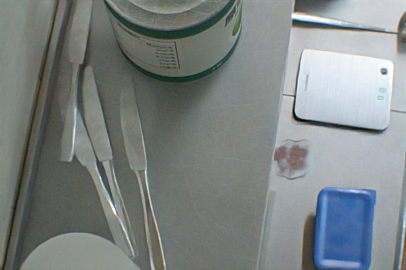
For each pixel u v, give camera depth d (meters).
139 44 0.940
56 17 1.039
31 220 1.008
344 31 2.065
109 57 1.056
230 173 1.016
